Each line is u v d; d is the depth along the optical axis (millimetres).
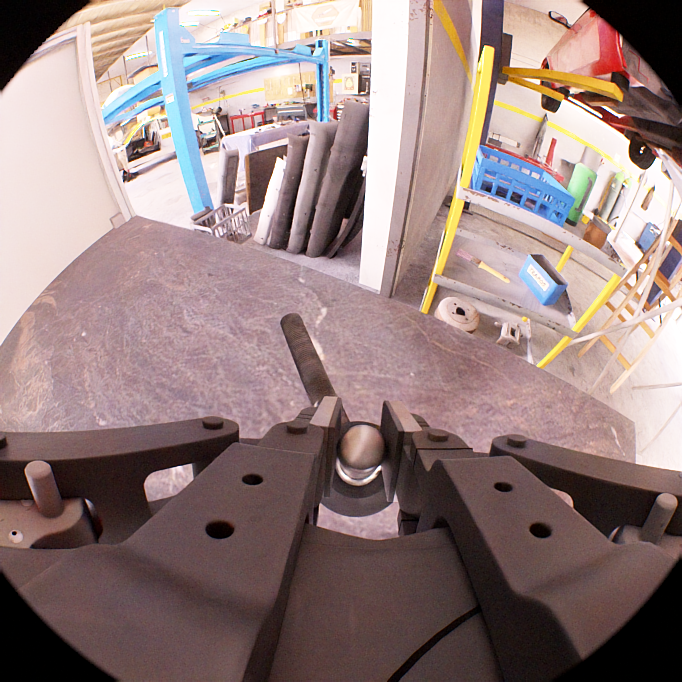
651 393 903
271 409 231
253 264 368
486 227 2122
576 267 1840
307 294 325
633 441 162
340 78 4350
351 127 899
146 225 509
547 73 626
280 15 2088
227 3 2178
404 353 269
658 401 841
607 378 1056
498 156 680
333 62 4010
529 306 777
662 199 1716
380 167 955
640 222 2613
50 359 253
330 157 1041
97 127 309
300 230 1519
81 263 436
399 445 59
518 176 477
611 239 2679
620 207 2749
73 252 449
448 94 934
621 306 861
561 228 478
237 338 282
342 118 865
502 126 3599
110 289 353
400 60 546
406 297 1475
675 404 754
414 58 492
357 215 1387
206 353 269
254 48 1403
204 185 1886
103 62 2526
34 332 291
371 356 267
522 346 1074
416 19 353
